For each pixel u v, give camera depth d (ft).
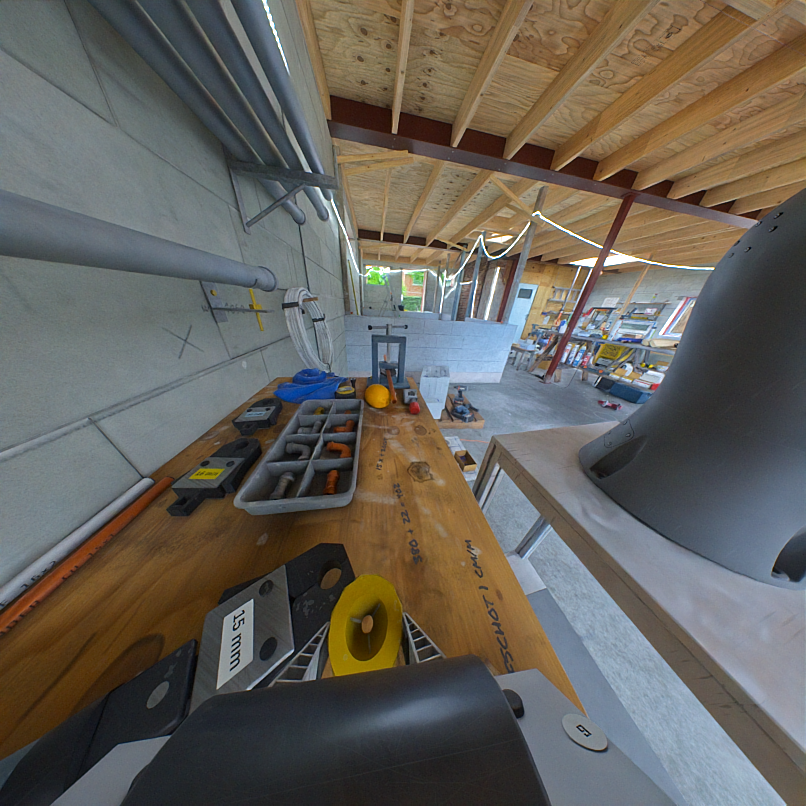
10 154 0.636
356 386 2.291
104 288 0.866
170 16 0.781
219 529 0.811
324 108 4.907
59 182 0.739
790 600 0.626
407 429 1.563
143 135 1.014
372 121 5.504
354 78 4.745
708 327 0.712
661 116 5.086
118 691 0.386
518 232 11.739
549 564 3.042
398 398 2.069
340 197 6.347
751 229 0.645
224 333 1.576
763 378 0.612
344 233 6.818
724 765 1.692
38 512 0.686
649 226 10.654
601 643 2.317
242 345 1.794
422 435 1.503
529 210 7.519
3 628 0.520
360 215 12.388
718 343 0.687
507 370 13.168
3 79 0.622
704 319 0.726
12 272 0.640
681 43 3.718
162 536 0.772
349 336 8.249
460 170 7.719
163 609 0.594
